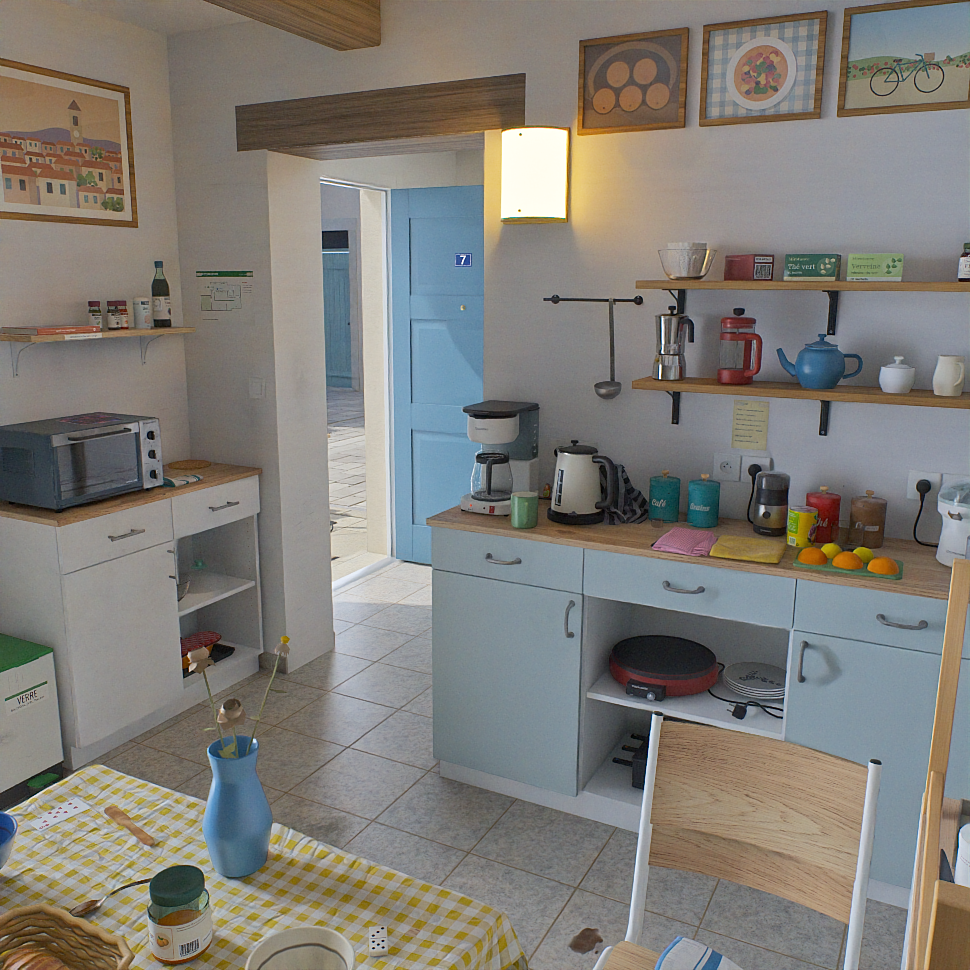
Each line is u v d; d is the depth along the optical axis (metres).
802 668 2.303
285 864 1.360
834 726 2.333
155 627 3.243
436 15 2.974
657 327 2.673
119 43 3.327
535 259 2.968
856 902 1.382
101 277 3.365
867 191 2.478
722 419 2.777
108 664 3.071
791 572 2.304
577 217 2.876
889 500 2.595
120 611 3.095
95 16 3.225
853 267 2.402
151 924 1.149
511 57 2.881
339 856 1.370
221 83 3.431
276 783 2.978
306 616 3.894
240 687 3.688
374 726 3.369
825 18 2.432
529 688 2.744
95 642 3.014
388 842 2.665
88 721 3.020
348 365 14.039
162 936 1.143
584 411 2.984
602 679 2.774
